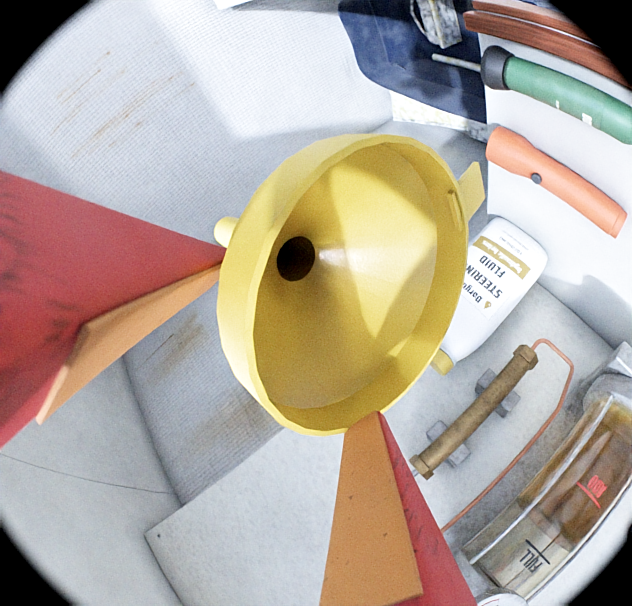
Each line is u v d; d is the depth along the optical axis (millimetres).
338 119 950
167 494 642
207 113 718
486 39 232
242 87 721
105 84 513
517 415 392
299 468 460
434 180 103
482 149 860
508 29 186
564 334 413
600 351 377
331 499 424
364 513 69
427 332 132
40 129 472
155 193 772
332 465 448
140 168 705
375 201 115
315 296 133
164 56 553
